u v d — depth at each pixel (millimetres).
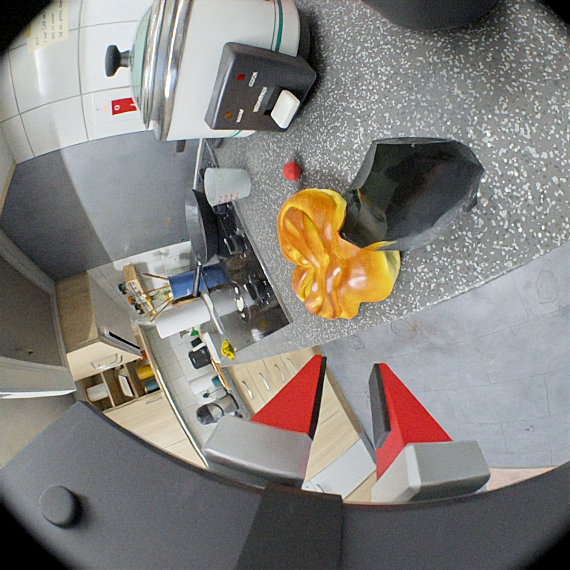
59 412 938
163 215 719
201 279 980
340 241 187
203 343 1620
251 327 567
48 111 184
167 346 1913
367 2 73
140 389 1553
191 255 1054
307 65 154
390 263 178
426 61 101
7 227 283
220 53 119
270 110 180
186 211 667
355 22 119
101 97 246
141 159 464
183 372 1883
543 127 64
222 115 163
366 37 122
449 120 114
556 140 60
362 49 132
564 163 62
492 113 87
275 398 51
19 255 361
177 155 524
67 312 600
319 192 217
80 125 269
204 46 107
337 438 1678
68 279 641
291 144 254
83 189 413
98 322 688
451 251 149
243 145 348
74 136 279
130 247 761
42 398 810
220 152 435
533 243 96
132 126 364
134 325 1601
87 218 503
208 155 484
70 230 487
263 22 112
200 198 522
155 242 832
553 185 74
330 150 212
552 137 62
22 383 243
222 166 445
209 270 771
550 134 62
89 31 110
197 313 1069
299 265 244
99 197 475
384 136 160
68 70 148
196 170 612
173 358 1894
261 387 1628
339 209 197
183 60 109
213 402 1520
